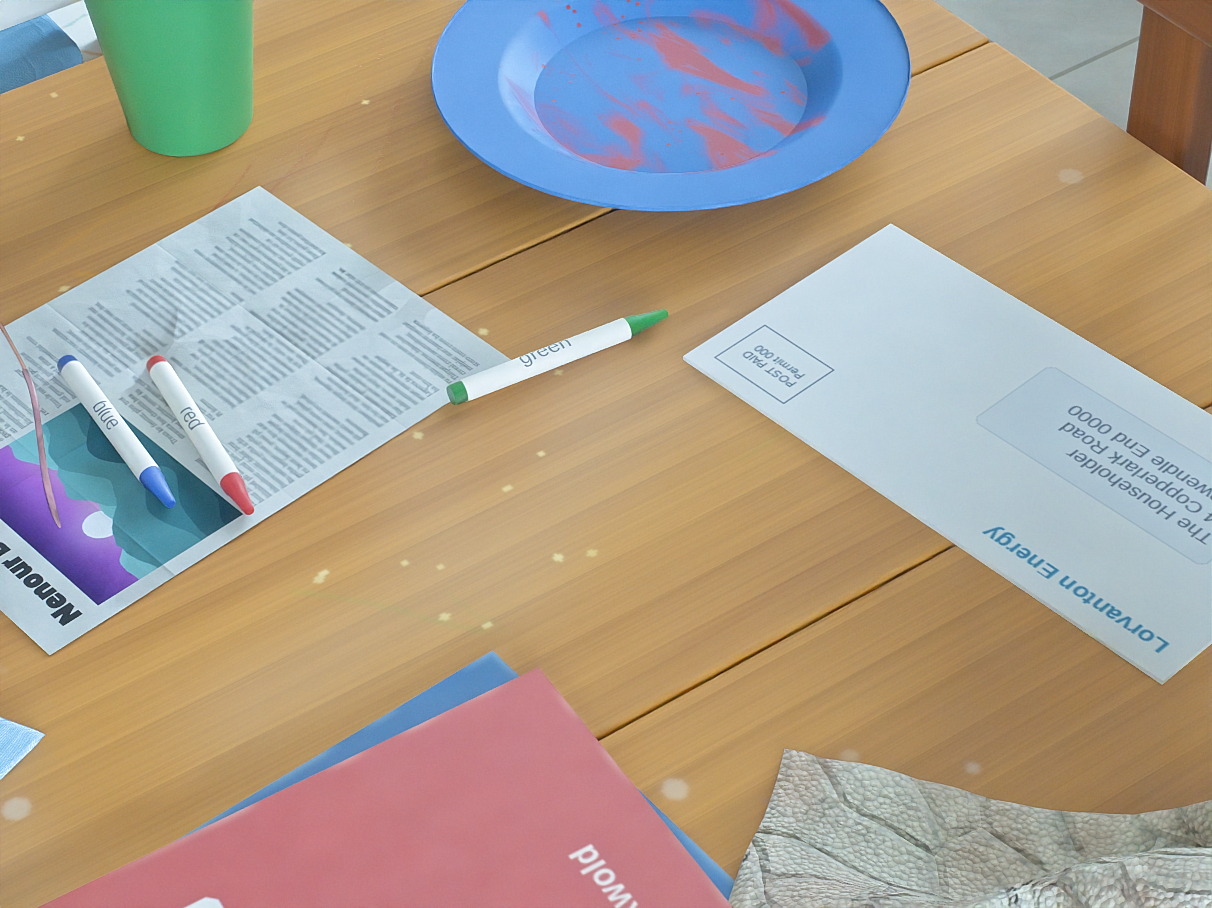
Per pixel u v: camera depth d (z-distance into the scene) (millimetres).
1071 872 722
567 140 1038
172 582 867
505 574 865
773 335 950
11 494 901
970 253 985
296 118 1064
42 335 964
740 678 828
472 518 886
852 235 995
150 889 762
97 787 802
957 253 985
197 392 938
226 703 826
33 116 1071
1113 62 2371
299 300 975
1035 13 2435
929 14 1106
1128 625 837
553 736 799
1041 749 802
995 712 814
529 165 1004
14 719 824
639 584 860
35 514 893
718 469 900
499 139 1018
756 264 984
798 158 1003
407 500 893
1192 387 924
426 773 790
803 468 899
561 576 864
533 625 848
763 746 806
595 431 917
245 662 839
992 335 946
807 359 939
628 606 853
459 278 985
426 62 1091
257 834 775
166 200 1025
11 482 905
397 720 813
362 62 1093
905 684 823
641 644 840
